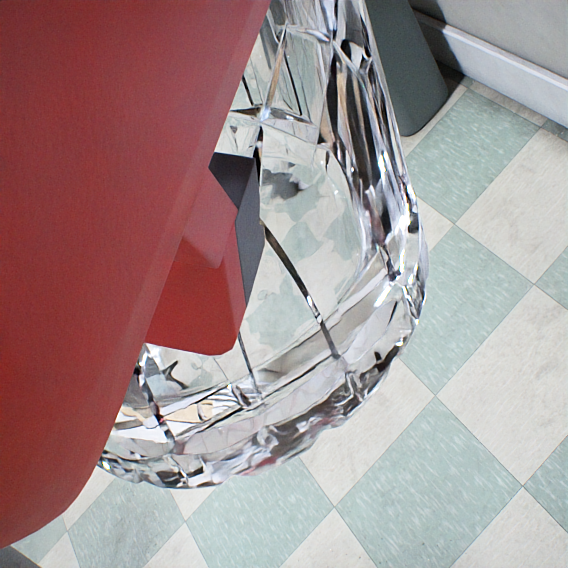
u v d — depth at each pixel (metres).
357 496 1.466
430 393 1.493
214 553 1.577
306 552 1.464
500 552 1.265
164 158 0.053
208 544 1.597
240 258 0.109
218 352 0.114
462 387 1.461
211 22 0.058
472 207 1.667
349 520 1.449
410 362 1.554
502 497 1.311
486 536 1.292
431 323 1.574
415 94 1.825
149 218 0.052
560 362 1.377
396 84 1.792
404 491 1.418
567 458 1.283
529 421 1.354
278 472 1.594
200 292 0.106
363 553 1.400
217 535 1.596
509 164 1.670
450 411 1.450
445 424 1.442
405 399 1.517
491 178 1.678
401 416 1.503
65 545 1.820
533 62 1.595
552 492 1.268
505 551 1.262
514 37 1.585
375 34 1.720
